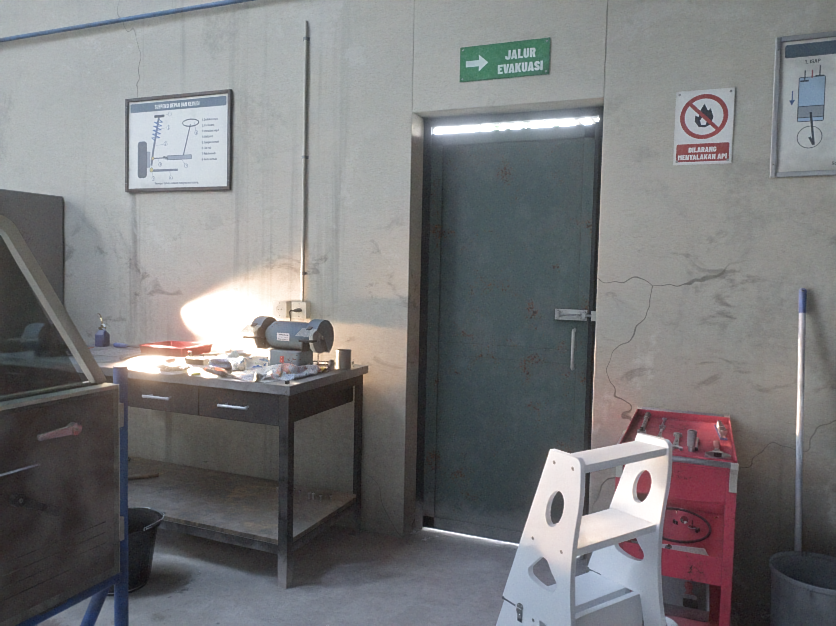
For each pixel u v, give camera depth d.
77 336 1.840
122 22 3.942
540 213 3.194
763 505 2.729
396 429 3.363
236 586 2.831
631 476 1.907
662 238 2.833
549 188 3.172
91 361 1.886
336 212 3.440
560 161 3.146
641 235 2.865
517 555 1.800
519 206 3.232
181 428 3.908
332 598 2.746
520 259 3.242
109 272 4.073
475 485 3.385
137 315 4.001
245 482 3.569
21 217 3.937
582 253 3.118
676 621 2.419
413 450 3.451
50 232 4.115
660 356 2.858
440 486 3.461
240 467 3.754
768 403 2.705
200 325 3.818
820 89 2.578
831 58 2.559
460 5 3.132
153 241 3.926
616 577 1.957
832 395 2.616
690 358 2.812
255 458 3.711
